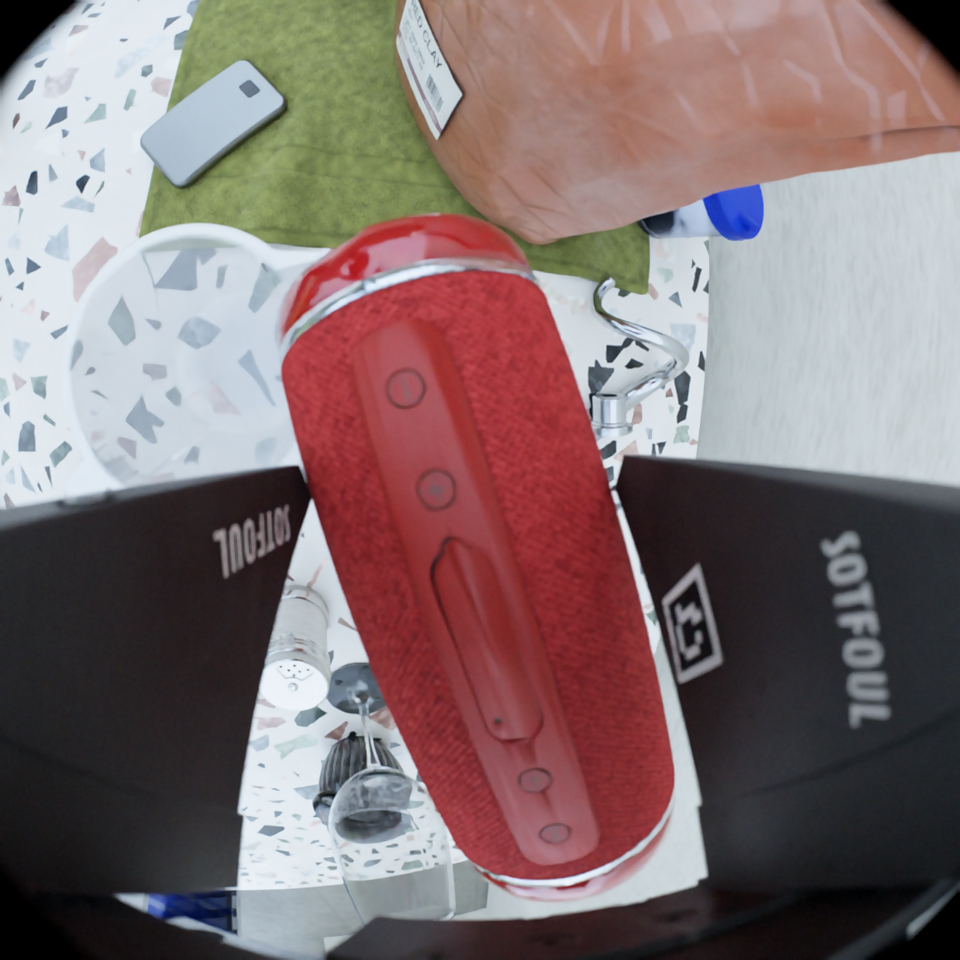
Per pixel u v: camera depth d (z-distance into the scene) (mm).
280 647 244
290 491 89
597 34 91
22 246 164
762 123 88
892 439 290
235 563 64
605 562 89
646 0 73
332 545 94
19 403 198
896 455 287
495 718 79
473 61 136
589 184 170
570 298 322
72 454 228
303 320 85
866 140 68
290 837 413
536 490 82
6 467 204
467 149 198
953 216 174
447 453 78
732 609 51
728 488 53
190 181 197
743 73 79
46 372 203
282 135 209
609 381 356
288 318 89
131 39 134
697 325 370
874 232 260
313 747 375
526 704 78
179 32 149
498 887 90
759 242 402
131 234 201
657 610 77
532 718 78
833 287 325
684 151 118
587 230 218
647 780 87
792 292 377
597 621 85
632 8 78
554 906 1103
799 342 382
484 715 79
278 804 387
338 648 349
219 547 59
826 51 55
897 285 254
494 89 143
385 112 229
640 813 84
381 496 81
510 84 134
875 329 289
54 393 210
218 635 56
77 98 138
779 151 96
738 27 66
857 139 70
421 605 80
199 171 196
